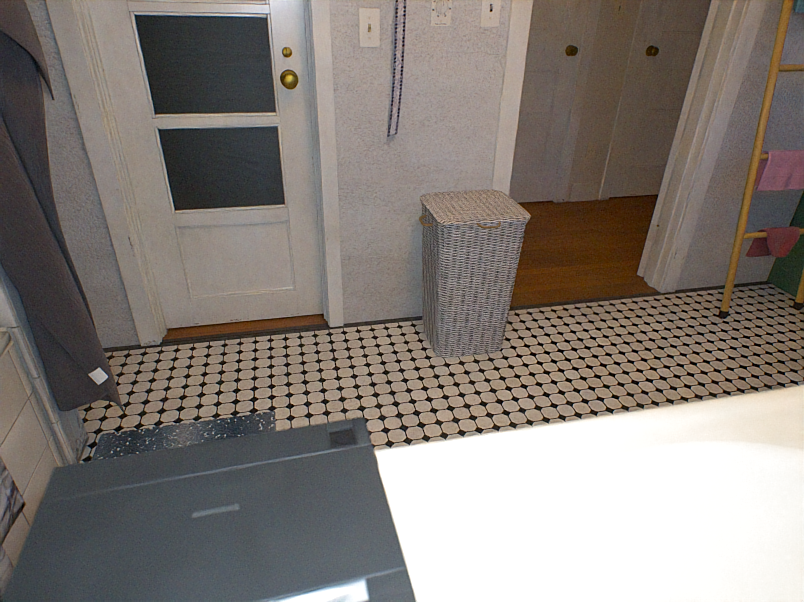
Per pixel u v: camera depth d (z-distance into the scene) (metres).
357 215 2.039
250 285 2.183
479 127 1.976
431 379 1.950
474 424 1.748
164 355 2.040
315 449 0.448
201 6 1.661
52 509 0.390
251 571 0.352
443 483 0.440
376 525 0.384
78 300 1.327
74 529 0.376
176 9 1.651
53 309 1.297
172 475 0.420
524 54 1.864
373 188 2.000
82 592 0.337
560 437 0.487
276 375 1.949
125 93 1.732
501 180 2.085
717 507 0.477
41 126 1.119
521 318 2.340
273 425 1.704
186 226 1.995
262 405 1.805
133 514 0.388
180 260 2.051
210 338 2.145
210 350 2.076
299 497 0.404
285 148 1.932
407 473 0.448
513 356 2.088
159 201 1.924
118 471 0.422
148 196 1.907
